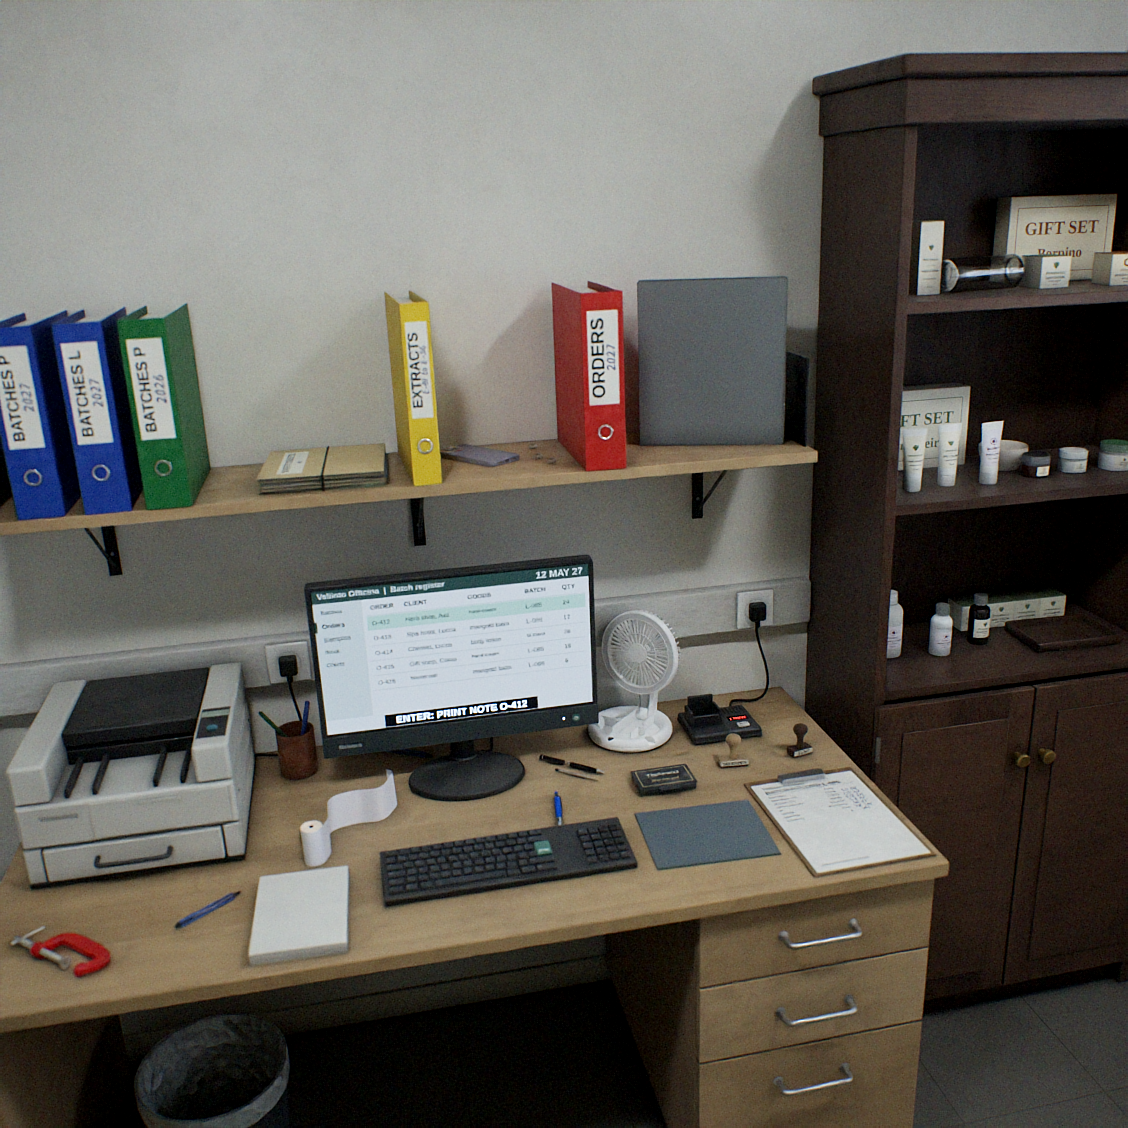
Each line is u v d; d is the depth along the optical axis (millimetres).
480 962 2632
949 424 2195
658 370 2124
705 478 2371
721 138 2157
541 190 2117
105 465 1818
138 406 1797
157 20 1895
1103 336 2440
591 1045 2502
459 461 2108
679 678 2508
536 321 2192
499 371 2207
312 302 2092
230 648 2225
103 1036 2288
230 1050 2217
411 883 1836
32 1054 1841
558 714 2194
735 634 2503
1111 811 2417
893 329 1990
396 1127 2298
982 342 2383
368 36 1972
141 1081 2055
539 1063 2456
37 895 1869
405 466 2060
